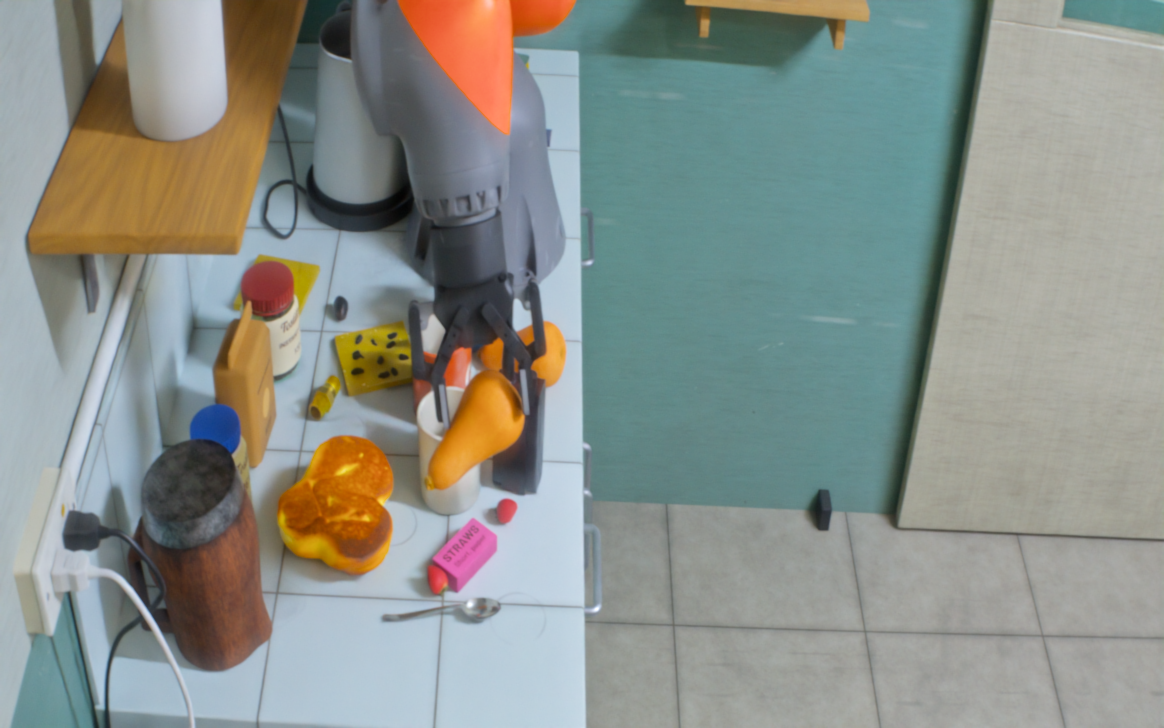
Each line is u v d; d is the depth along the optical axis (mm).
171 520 1425
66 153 1323
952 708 2685
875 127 2516
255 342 1691
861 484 2966
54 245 1245
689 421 2876
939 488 2909
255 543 1503
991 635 2807
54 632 1371
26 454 1275
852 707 2676
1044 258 2605
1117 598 2889
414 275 2004
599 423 2878
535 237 1978
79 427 1403
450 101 1303
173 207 1269
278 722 1507
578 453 1792
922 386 2793
